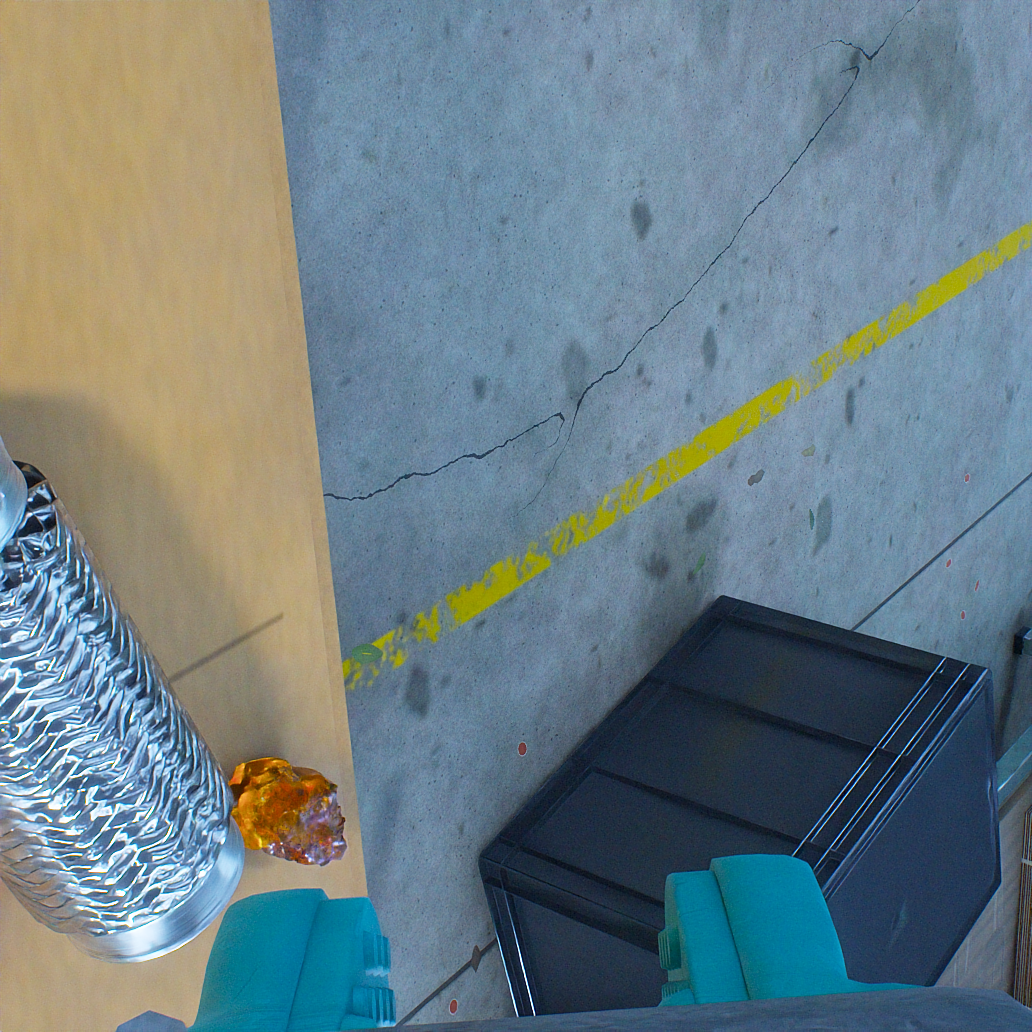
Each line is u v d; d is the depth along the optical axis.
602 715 2.526
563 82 2.155
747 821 2.304
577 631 2.431
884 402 3.016
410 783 2.210
